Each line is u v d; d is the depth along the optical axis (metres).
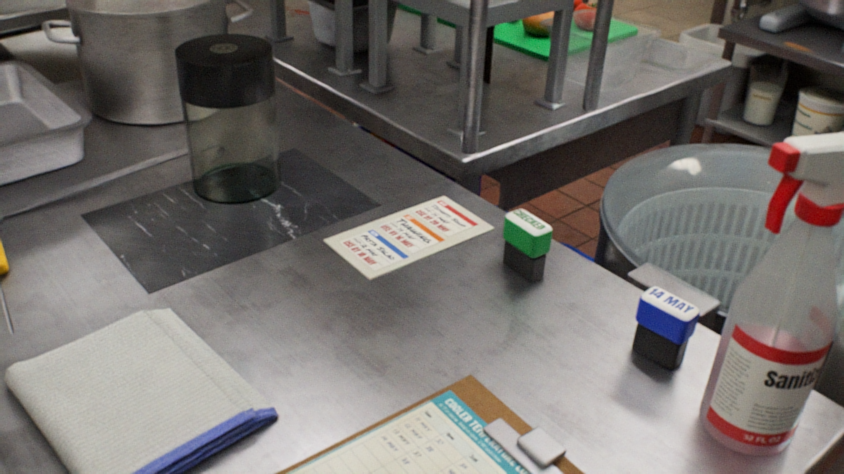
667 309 0.753
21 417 0.699
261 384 0.747
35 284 0.868
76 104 1.130
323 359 0.780
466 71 1.113
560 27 1.264
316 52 1.531
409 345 0.802
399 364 0.777
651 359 0.794
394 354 0.789
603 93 1.396
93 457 0.636
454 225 0.995
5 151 1.026
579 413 0.727
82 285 0.870
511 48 1.578
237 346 0.792
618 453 0.687
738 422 0.673
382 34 1.324
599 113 1.330
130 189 1.055
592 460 0.679
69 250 0.927
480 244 0.966
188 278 0.886
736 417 0.672
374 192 1.067
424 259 0.934
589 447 0.692
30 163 1.059
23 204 0.998
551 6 1.216
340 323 0.828
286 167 1.119
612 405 0.737
